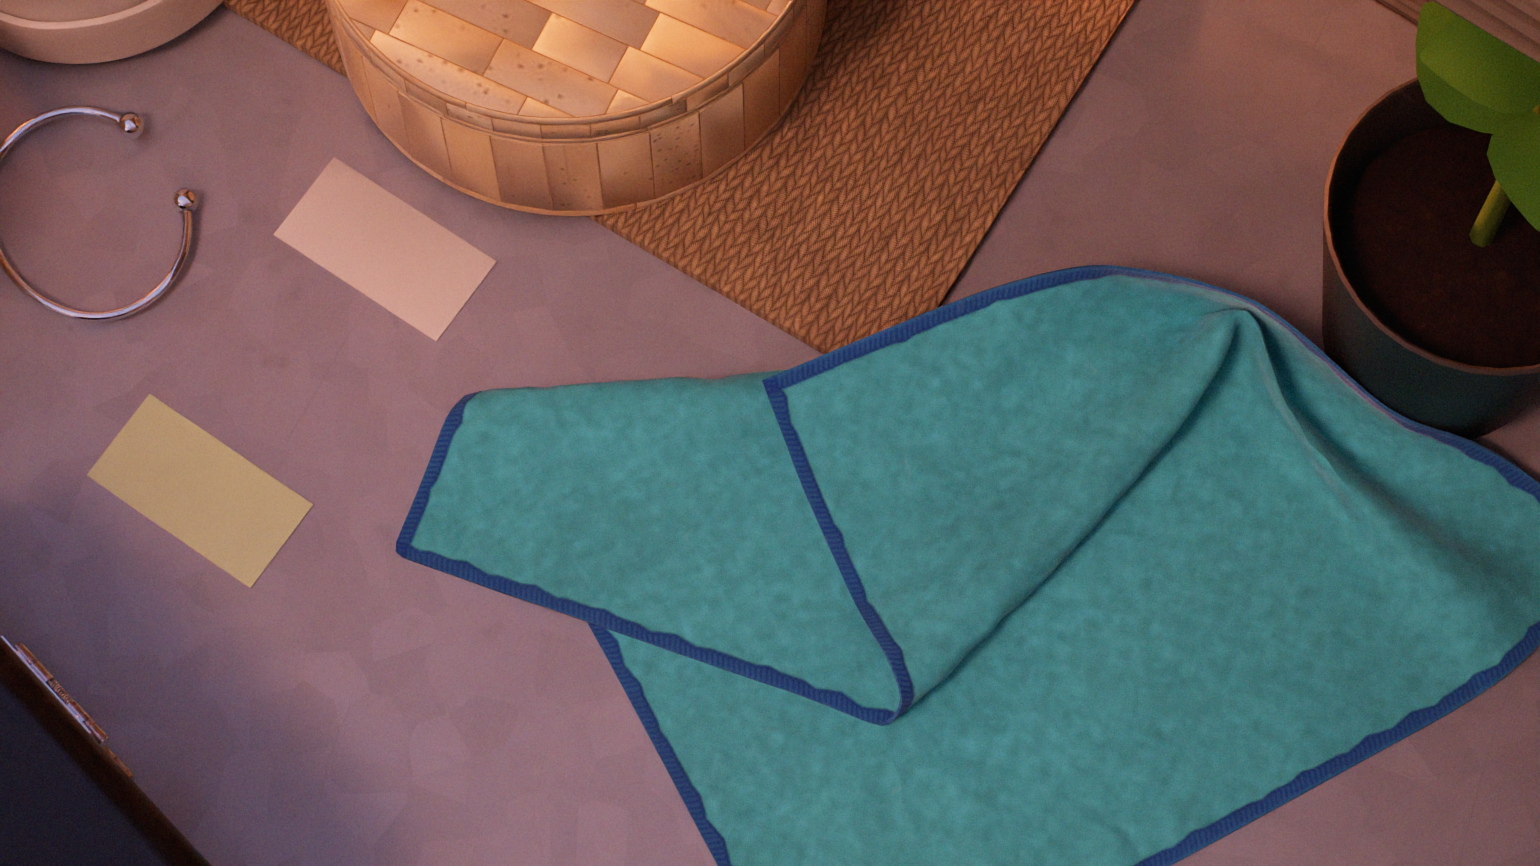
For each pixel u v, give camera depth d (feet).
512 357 3.192
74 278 3.227
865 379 3.141
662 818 3.030
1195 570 3.104
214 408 3.177
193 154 3.272
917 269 3.204
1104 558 3.109
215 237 3.240
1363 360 3.028
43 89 3.300
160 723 3.066
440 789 3.042
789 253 3.212
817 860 3.010
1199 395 3.124
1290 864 3.009
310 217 3.245
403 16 3.074
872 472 3.133
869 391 3.141
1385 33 3.306
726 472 3.132
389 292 3.215
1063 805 3.026
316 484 3.148
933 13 3.302
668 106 3.053
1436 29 2.818
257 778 3.047
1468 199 2.996
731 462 3.133
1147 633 3.083
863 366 3.142
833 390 3.139
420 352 3.195
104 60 3.285
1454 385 2.944
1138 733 3.049
